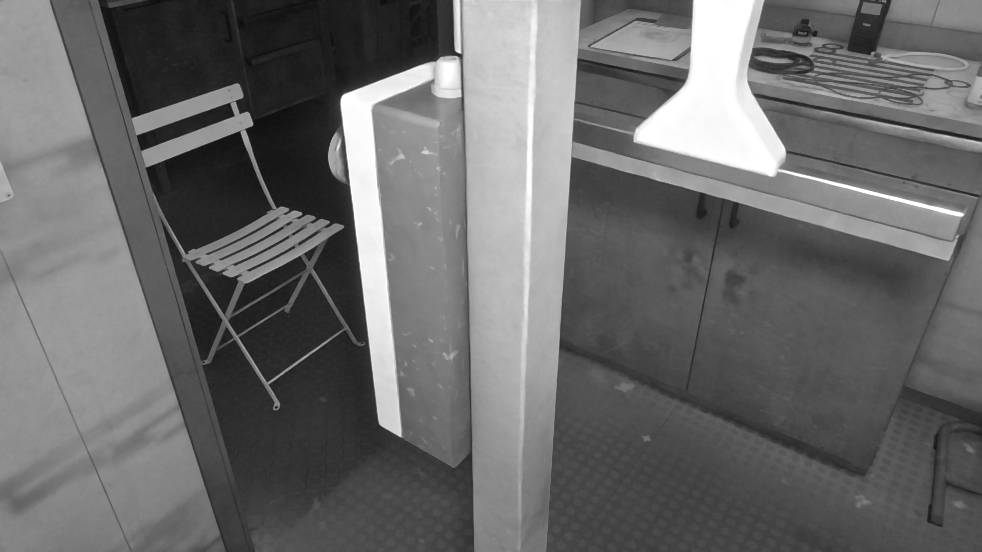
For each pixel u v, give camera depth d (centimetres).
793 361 185.1
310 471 194.7
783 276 176.3
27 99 99.9
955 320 198.8
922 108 142.8
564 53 32.8
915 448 200.7
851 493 187.8
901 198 34.4
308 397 218.9
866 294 166.0
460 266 39.0
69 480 124.4
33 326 111.0
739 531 178.2
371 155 37.2
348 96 36.6
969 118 138.2
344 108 36.8
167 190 334.4
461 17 33.6
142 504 139.2
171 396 136.6
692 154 39.0
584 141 43.6
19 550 121.0
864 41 172.5
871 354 171.8
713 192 40.5
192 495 149.2
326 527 179.6
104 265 117.1
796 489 189.0
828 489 188.9
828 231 164.7
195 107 208.6
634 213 193.9
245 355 213.4
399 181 36.8
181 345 134.2
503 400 42.6
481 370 42.6
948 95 149.0
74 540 129.2
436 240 37.1
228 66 342.2
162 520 144.6
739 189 39.5
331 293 265.3
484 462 46.7
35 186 104.5
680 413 212.6
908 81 155.6
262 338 243.1
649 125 39.6
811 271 171.4
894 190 34.9
